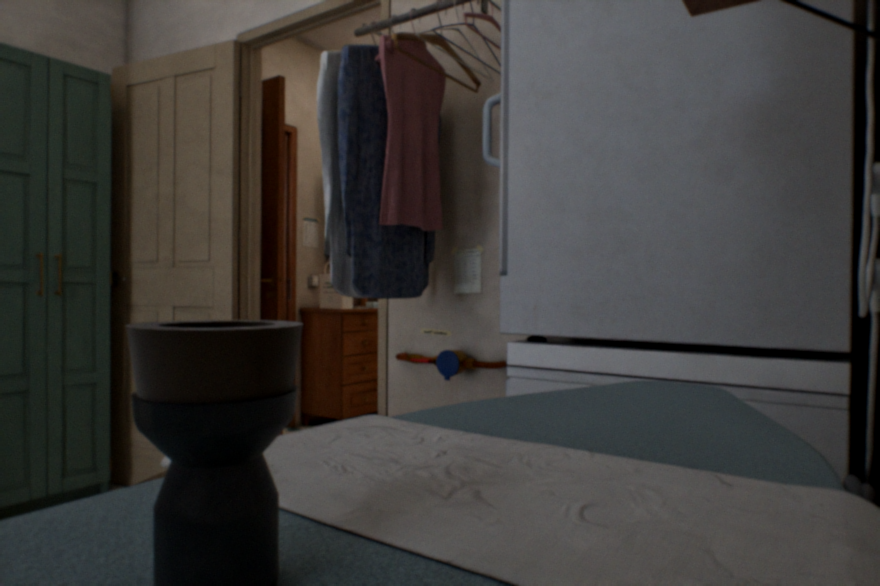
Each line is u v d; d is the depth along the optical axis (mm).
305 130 4271
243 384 208
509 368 1137
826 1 840
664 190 971
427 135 1800
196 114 2698
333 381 4073
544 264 1094
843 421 831
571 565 246
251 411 209
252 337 207
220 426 204
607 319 1026
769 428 509
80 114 2635
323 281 4132
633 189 1000
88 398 2680
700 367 940
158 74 2799
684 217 953
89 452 2686
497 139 1899
